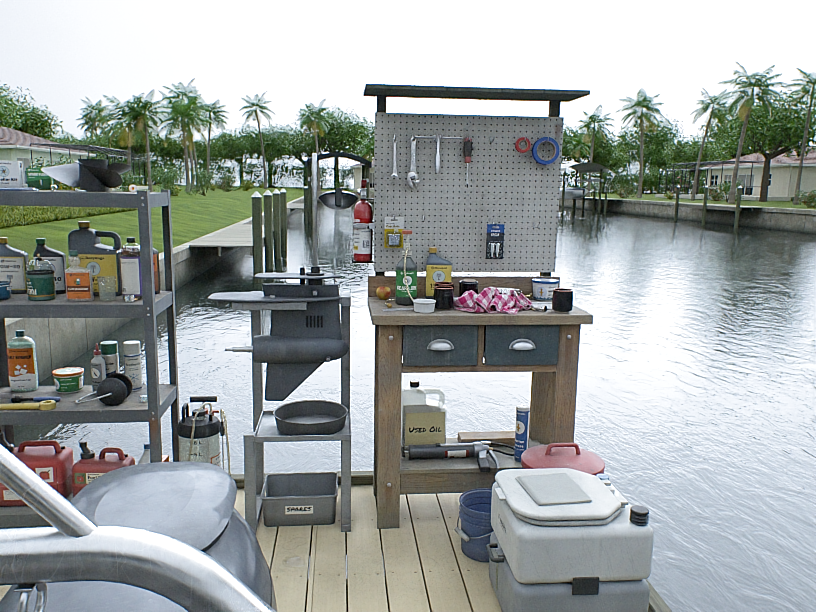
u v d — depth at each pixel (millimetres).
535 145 2944
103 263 2766
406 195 2975
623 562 2100
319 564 2557
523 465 2600
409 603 2331
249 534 1369
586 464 2541
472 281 2954
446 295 2717
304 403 2965
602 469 2541
